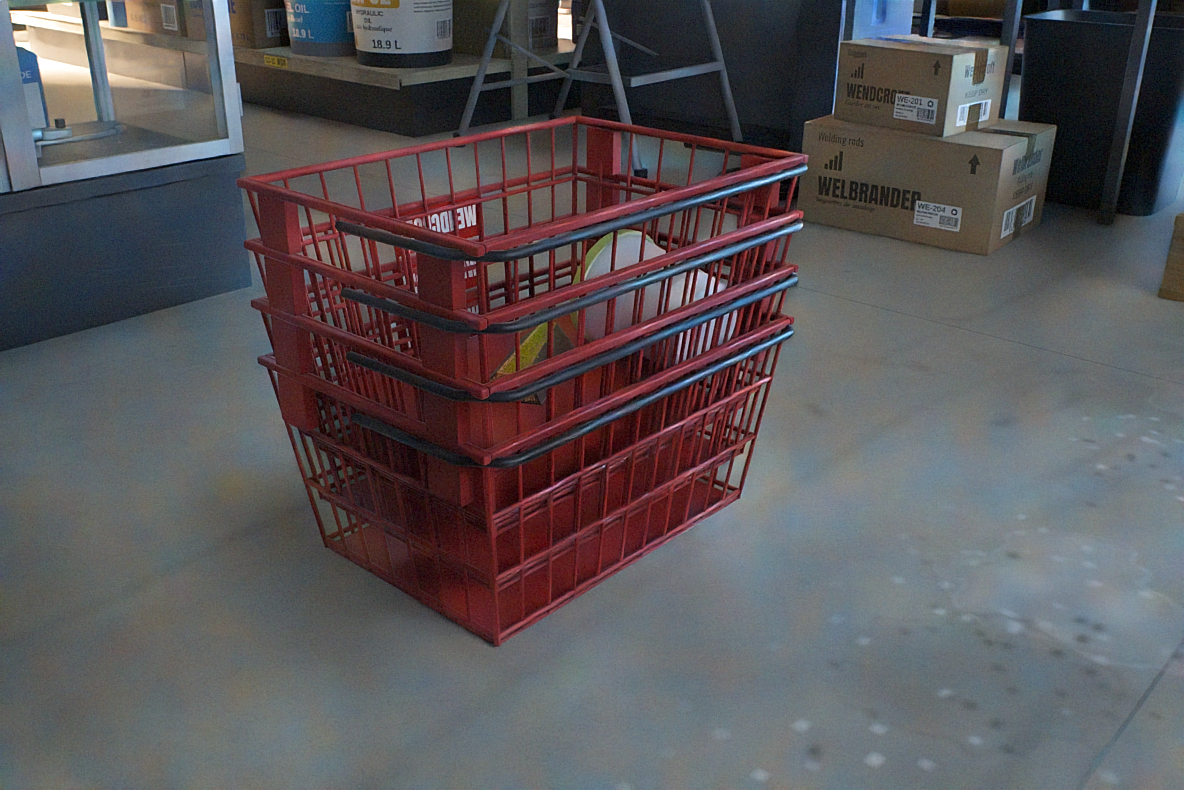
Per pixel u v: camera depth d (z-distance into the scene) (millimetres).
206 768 877
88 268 1711
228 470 1324
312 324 999
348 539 1179
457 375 887
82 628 1040
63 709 938
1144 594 1108
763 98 3030
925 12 2846
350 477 1166
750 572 1137
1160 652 1024
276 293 1023
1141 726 932
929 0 2830
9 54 1528
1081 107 2401
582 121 1294
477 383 881
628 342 1024
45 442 1386
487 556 1046
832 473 1332
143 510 1237
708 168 2790
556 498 1023
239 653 1009
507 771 877
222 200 1846
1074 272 2051
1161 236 2274
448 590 1095
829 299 1902
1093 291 1954
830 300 1897
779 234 1099
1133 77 2231
